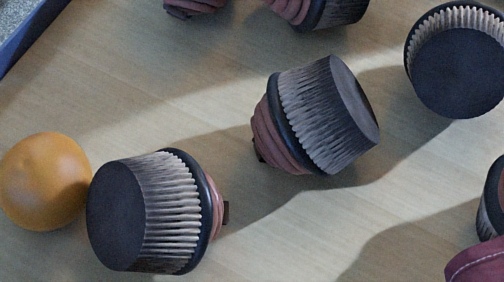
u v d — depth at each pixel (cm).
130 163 39.8
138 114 48.7
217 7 53.2
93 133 47.9
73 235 44.5
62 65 50.3
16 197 40.8
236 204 45.9
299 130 42.5
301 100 42.6
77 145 43.1
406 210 46.1
